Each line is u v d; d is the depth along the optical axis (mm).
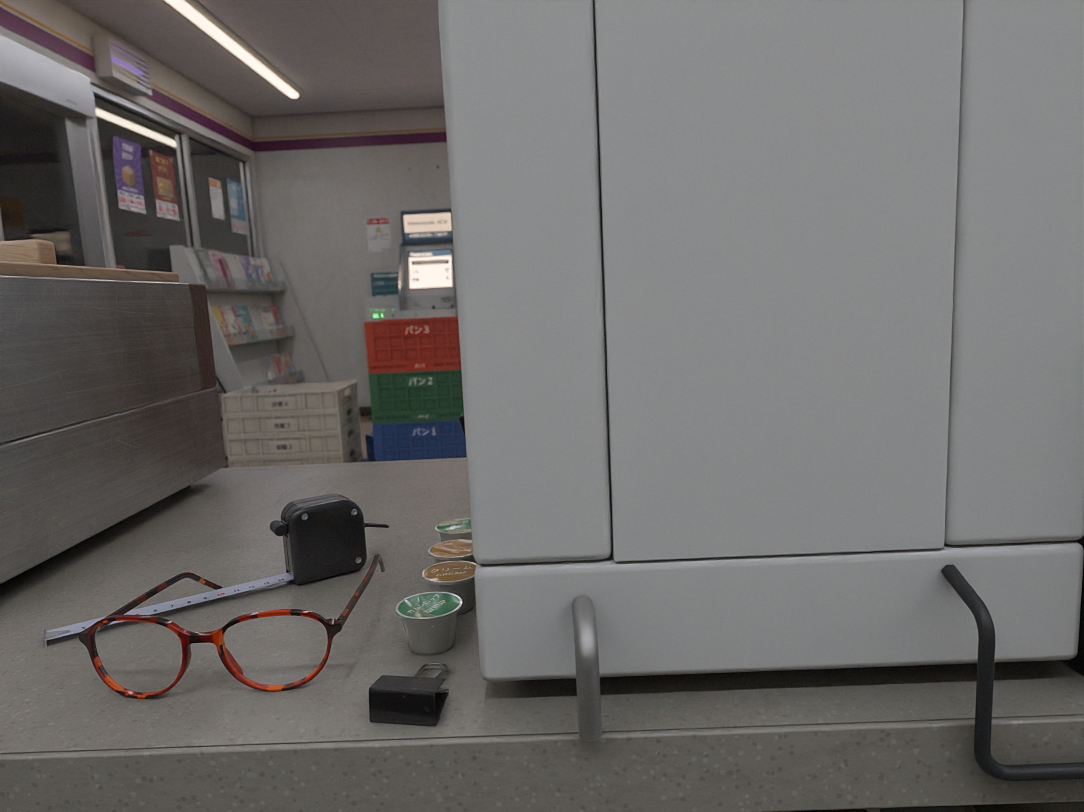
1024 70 305
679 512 335
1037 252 315
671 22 304
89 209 4162
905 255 316
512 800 329
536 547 338
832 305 320
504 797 329
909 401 326
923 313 320
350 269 6659
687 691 357
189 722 351
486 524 337
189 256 5118
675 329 322
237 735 338
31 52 3638
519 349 324
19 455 530
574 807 330
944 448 329
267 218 6602
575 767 327
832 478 331
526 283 320
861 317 320
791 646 343
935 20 302
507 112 310
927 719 325
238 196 6233
